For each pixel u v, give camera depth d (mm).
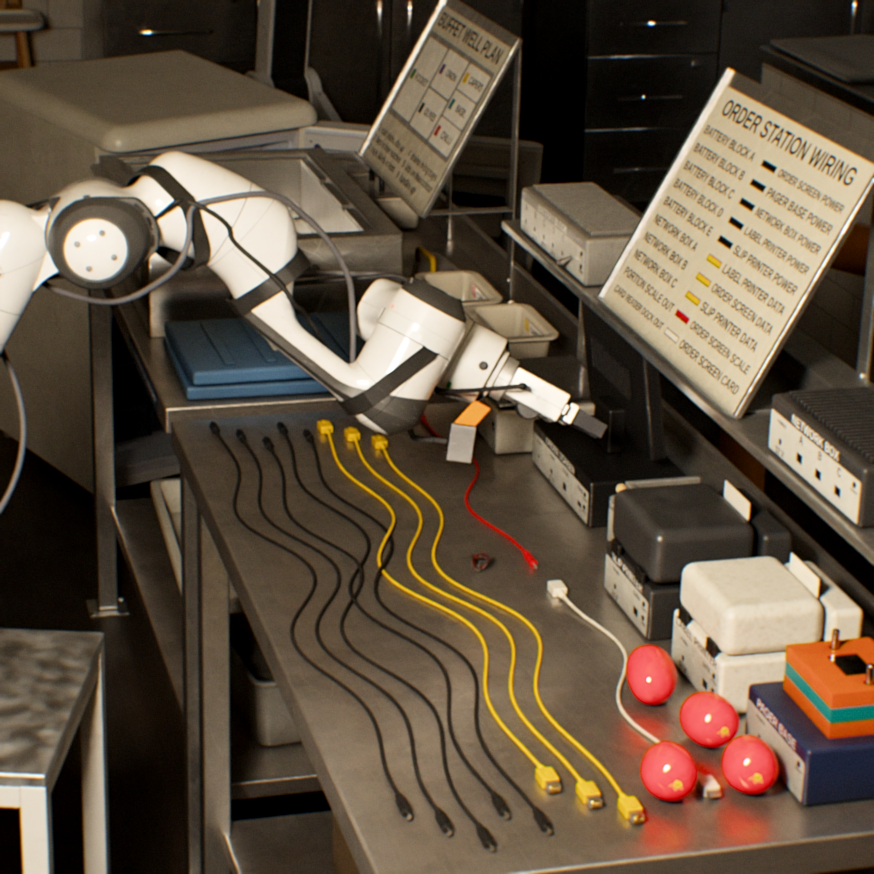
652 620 2503
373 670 2431
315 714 2332
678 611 2430
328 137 5068
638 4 7056
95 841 2967
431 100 3813
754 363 2416
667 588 2499
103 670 2900
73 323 5027
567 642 2507
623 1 7041
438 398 3299
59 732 2637
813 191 2452
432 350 2615
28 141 5026
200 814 3337
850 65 5304
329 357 2607
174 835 3761
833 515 2160
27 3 7180
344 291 3553
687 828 2131
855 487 2125
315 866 3245
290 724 3571
